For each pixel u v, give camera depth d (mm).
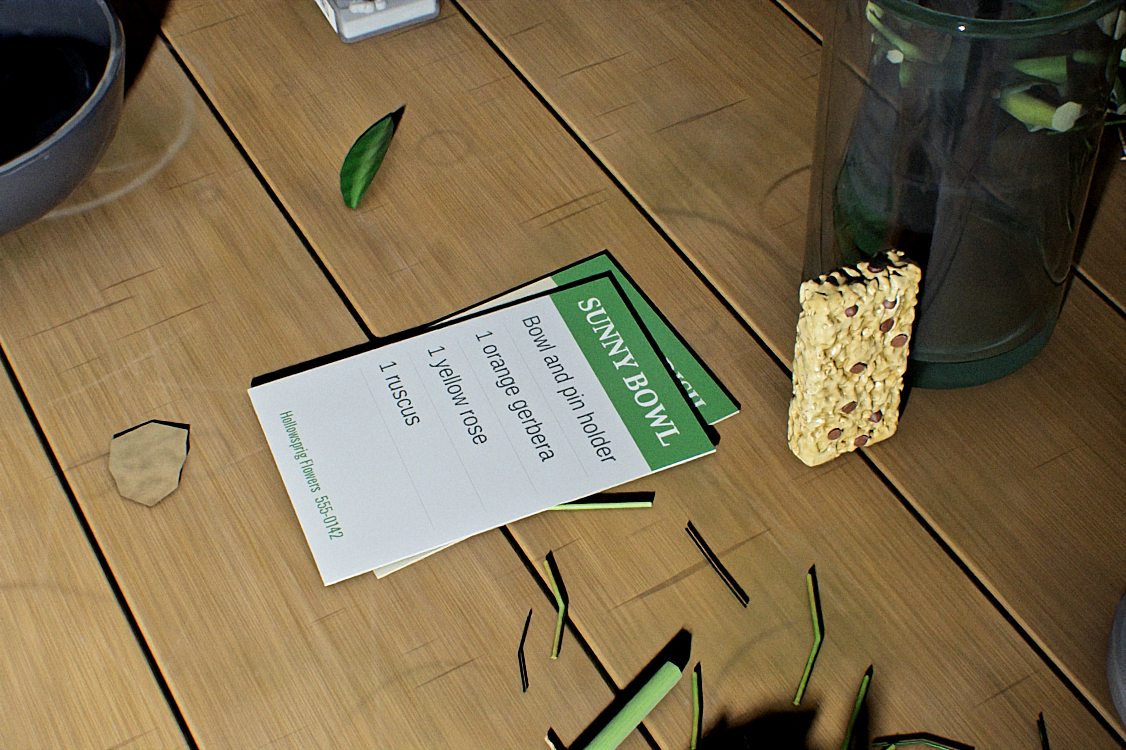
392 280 720
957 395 670
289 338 700
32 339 704
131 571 626
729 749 571
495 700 586
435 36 829
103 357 696
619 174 760
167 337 702
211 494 648
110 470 655
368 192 757
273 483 651
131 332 705
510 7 843
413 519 634
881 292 592
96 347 700
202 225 746
